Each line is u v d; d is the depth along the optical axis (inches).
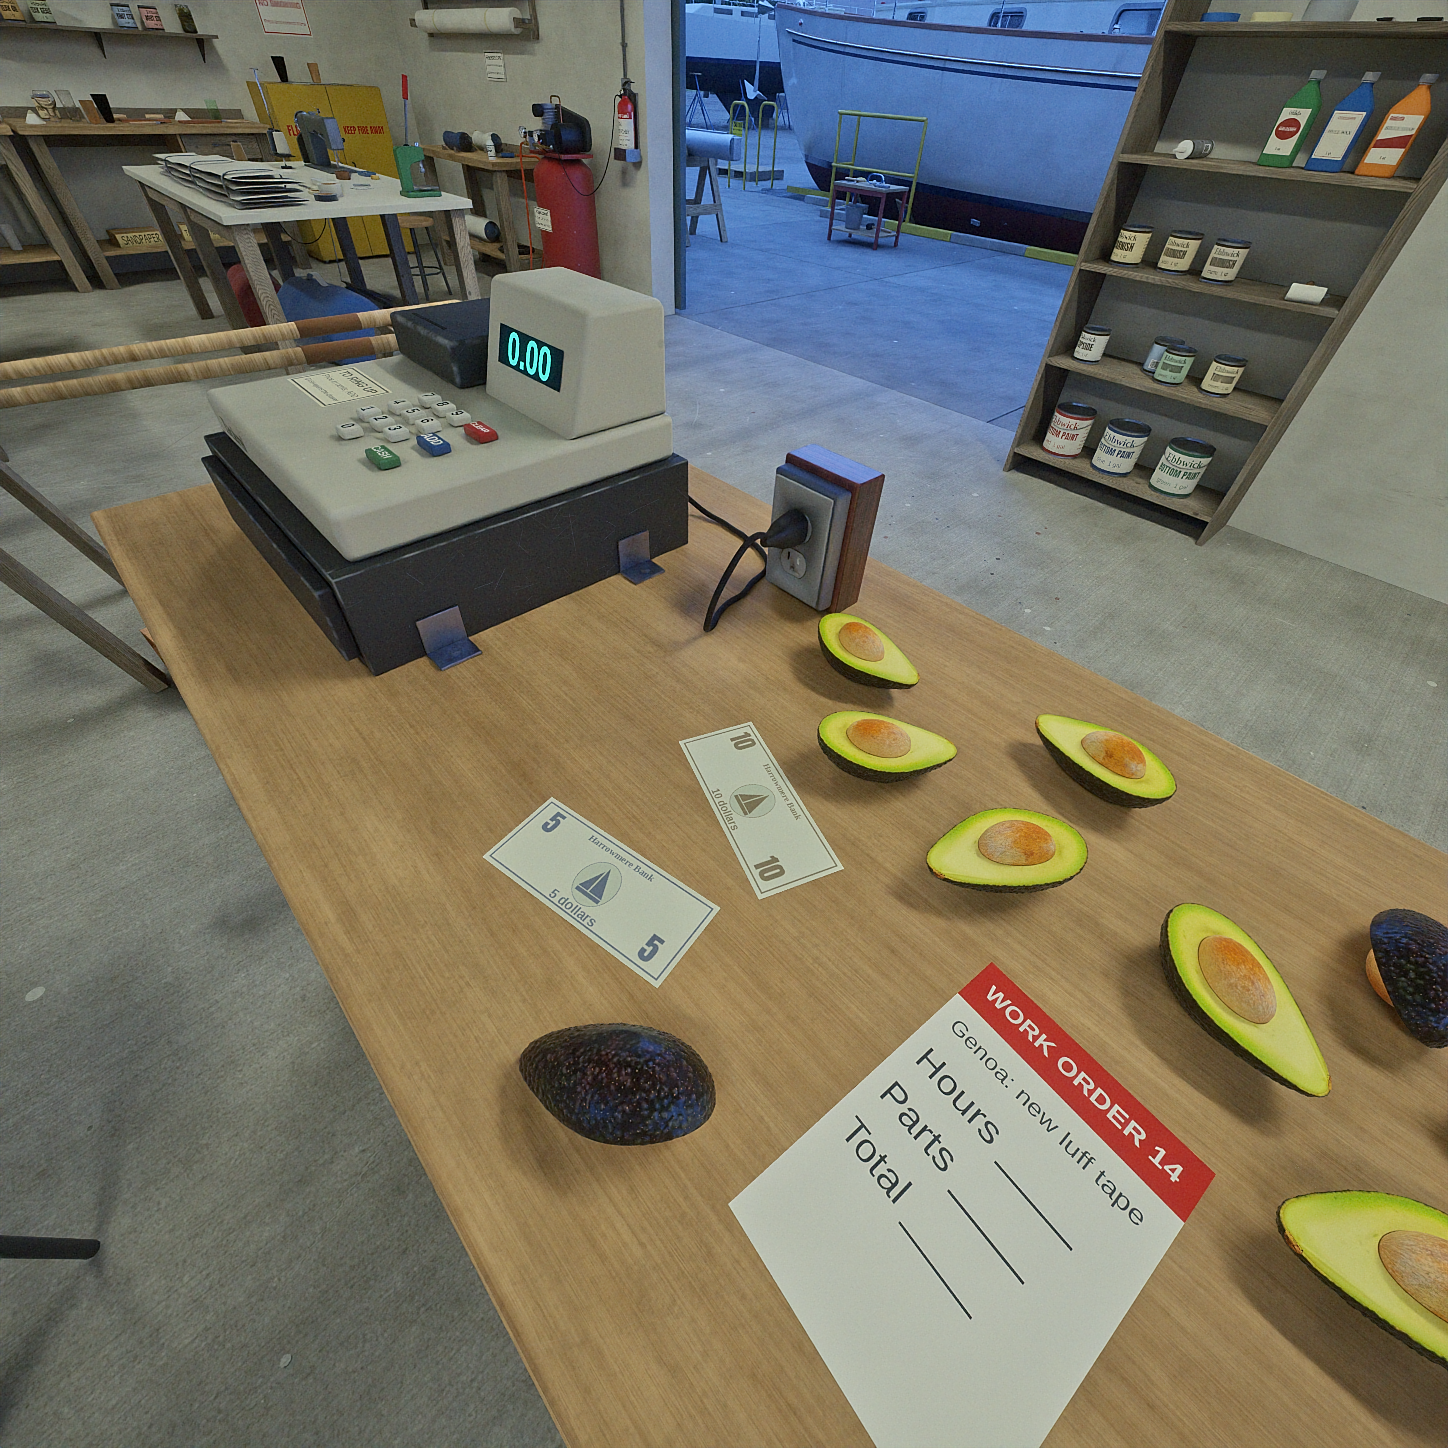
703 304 203.68
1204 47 88.72
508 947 15.97
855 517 23.26
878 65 305.65
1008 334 192.64
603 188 181.19
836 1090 13.99
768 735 21.43
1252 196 91.87
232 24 192.42
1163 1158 13.31
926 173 309.73
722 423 135.29
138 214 199.90
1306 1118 13.96
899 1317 11.44
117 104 186.12
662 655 24.14
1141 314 107.09
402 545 21.25
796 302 210.04
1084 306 108.57
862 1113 13.68
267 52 199.95
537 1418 35.04
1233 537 108.65
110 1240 39.55
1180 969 14.90
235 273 159.02
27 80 174.05
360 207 124.79
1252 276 95.57
